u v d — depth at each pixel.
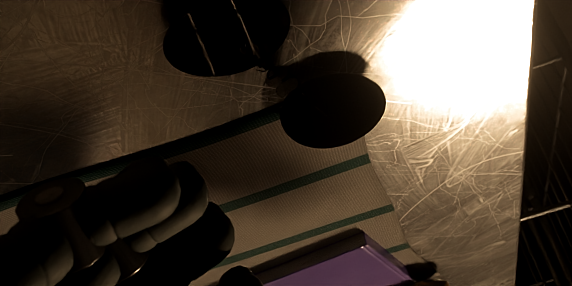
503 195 0.437
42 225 0.134
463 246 0.502
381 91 0.289
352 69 0.288
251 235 0.406
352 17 0.259
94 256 0.143
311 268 0.444
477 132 0.358
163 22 0.240
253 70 0.274
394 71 0.295
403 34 0.275
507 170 0.406
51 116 0.271
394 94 0.311
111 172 0.314
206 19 0.230
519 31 0.290
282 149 0.329
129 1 0.228
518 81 0.324
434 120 0.338
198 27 0.232
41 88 0.256
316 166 0.350
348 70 0.288
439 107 0.329
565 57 1.182
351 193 0.386
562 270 1.764
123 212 0.141
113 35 0.240
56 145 0.289
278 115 0.303
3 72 0.244
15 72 0.246
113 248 0.164
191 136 0.304
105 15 0.232
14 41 0.233
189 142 0.307
